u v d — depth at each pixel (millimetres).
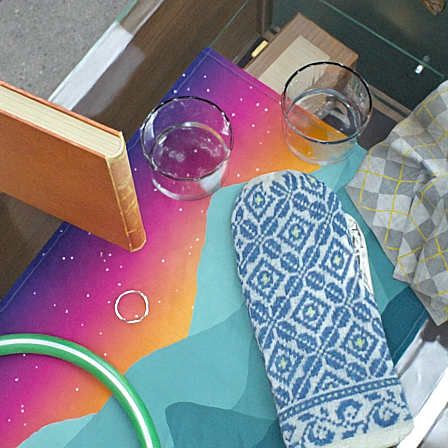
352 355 948
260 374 968
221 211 1017
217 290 993
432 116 1015
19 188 981
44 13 2126
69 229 1011
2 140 870
